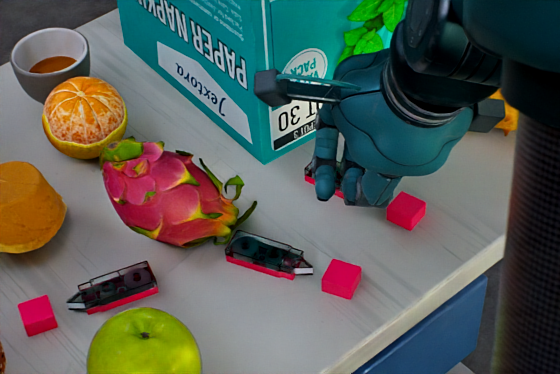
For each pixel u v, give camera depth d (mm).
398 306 768
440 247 808
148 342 664
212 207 793
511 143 892
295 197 855
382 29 878
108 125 860
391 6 867
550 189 267
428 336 809
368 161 693
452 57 552
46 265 812
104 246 824
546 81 253
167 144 909
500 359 302
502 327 300
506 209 835
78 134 853
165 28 912
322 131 765
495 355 307
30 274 806
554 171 265
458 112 645
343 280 769
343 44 856
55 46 958
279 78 662
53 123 856
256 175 876
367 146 687
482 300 844
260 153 877
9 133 930
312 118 886
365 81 676
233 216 812
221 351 745
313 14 811
